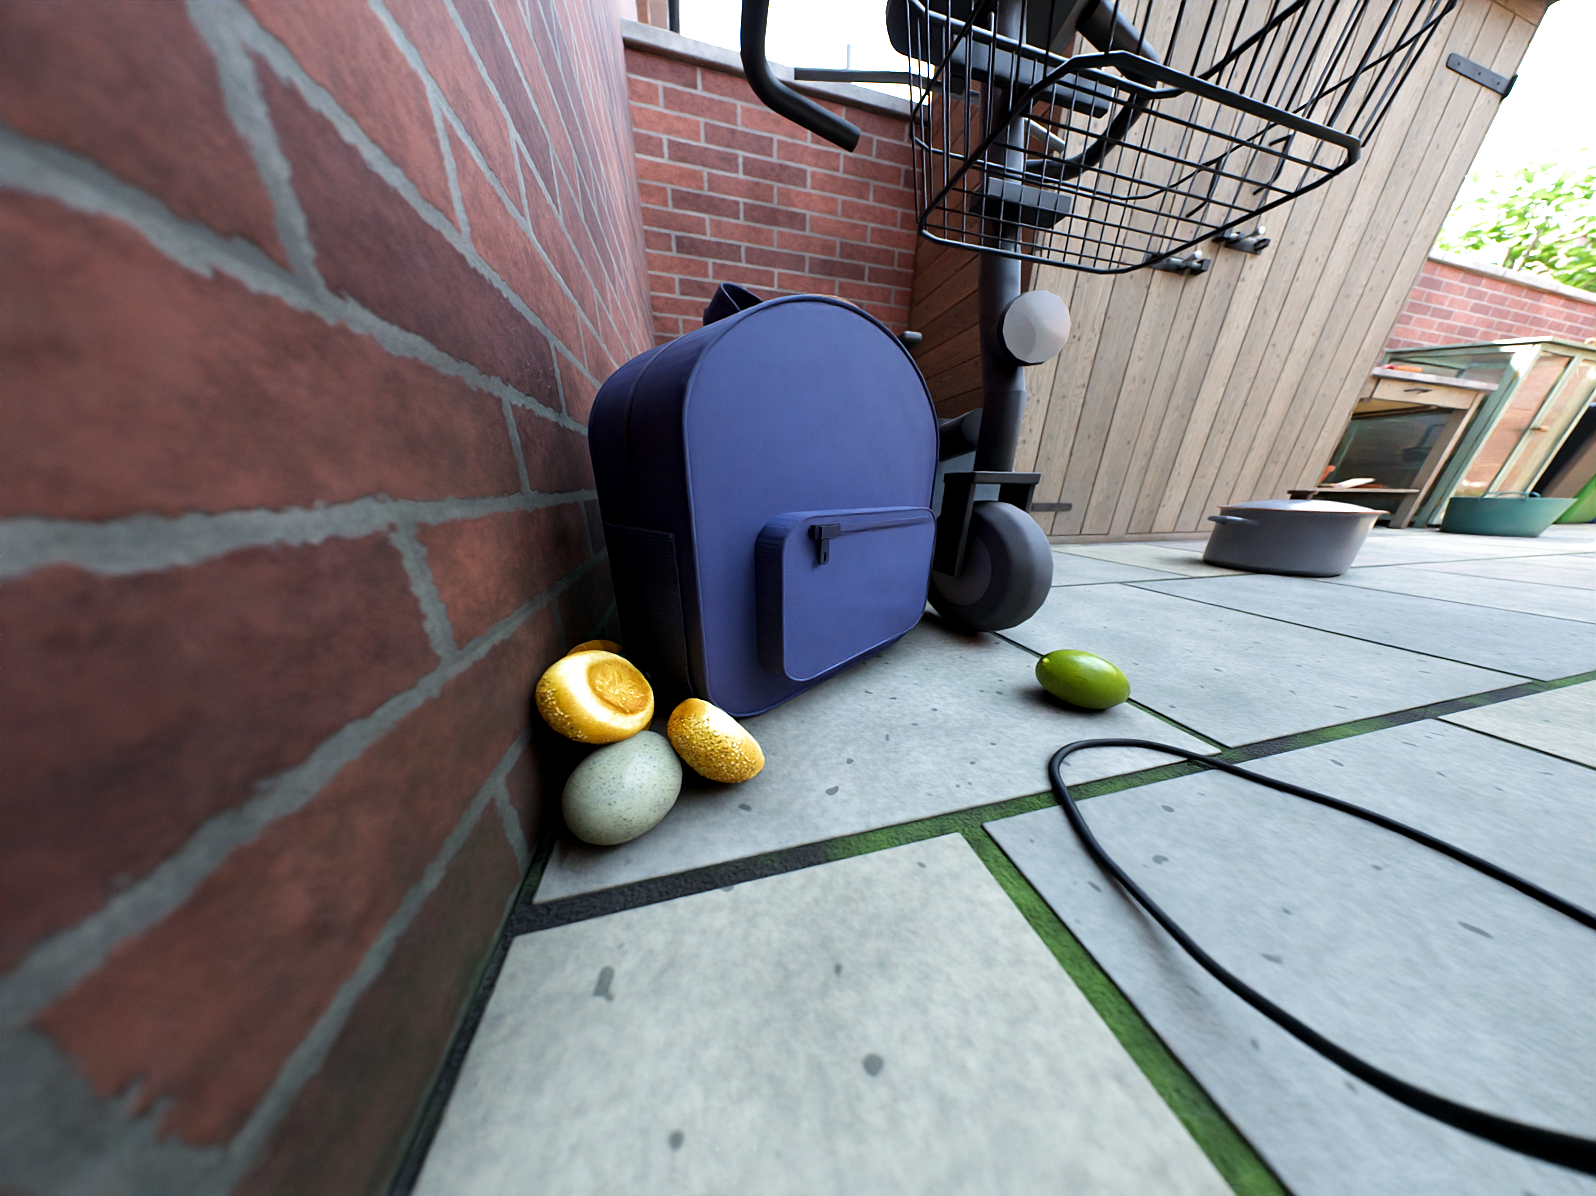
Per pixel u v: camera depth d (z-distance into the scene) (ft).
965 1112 0.397
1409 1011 0.479
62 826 0.193
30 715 0.187
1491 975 0.516
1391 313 4.445
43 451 0.197
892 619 1.283
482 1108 0.396
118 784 0.209
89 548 0.209
